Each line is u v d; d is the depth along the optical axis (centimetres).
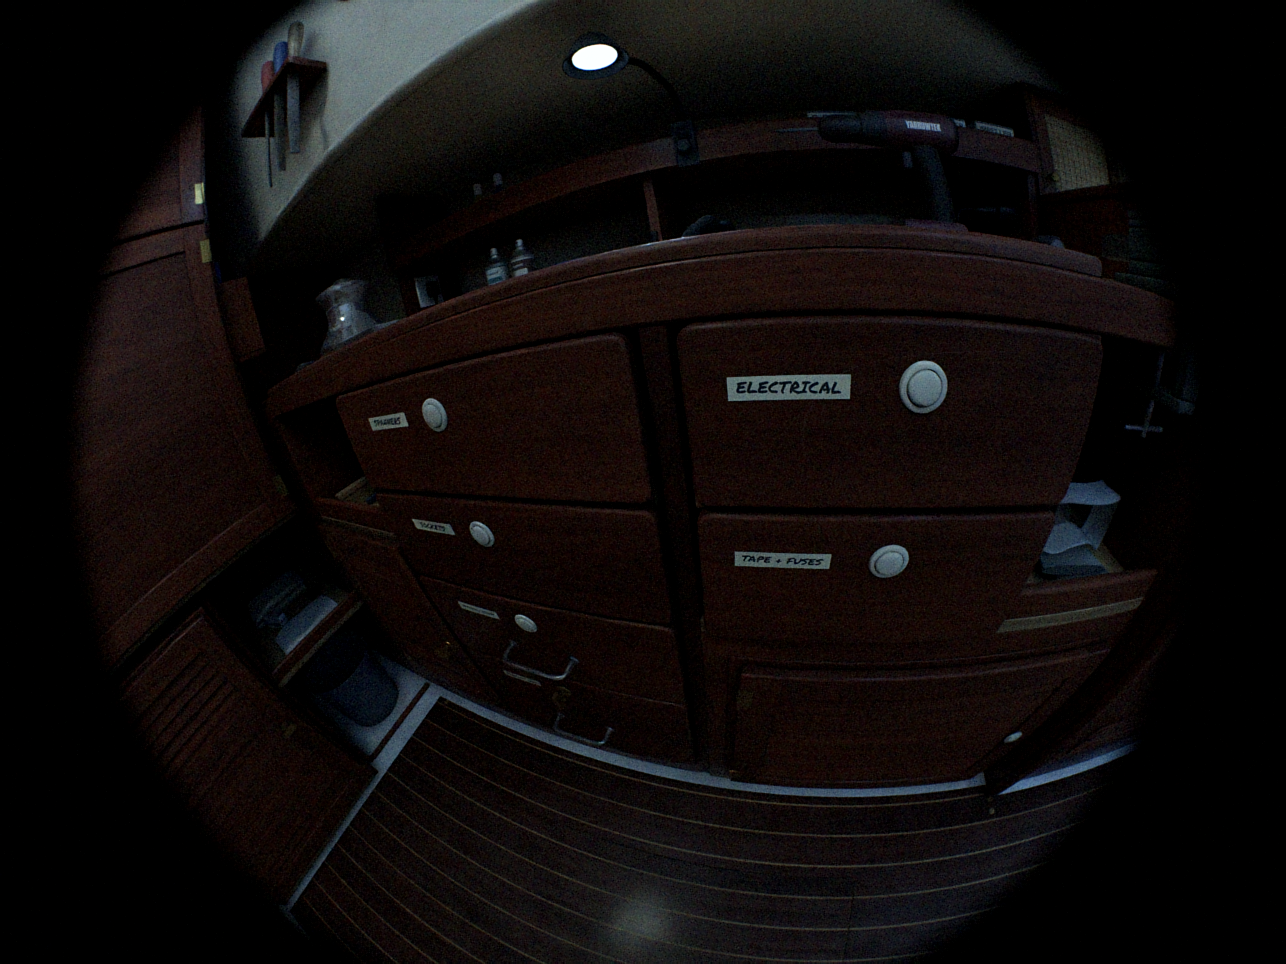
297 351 85.5
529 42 28.3
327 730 54.7
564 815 55.0
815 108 52.5
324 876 31.5
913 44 22.7
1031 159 24.1
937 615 24.1
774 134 39.7
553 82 40.1
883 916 23.8
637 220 77.5
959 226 30.2
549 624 41.2
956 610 23.2
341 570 69.0
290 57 17.7
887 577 24.1
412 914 30.4
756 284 19.5
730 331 20.0
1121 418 20.9
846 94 44.1
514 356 25.2
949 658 27.7
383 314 102.0
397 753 66.7
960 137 28.5
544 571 36.1
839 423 20.3
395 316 101.6
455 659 62.8
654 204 52.6
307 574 82.4
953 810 35.7
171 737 19.3
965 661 27.0
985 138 26.5
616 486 27.9
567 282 23.0
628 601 34.2
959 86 28.8
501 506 33.4
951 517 20.3
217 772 24.8
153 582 25.6
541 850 47.8
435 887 37.4
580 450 27.3
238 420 43.1
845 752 39.7
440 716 78.1
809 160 44.9
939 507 20.3
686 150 43.1
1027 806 26.9
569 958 27.1
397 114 35.0
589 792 59.6
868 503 22.0
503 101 42.3
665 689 41.1
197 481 35.7
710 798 55.2
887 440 19.7
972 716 28.9
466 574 42.1
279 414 46.8
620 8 24.0
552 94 43.9
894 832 37.6
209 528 37.5
